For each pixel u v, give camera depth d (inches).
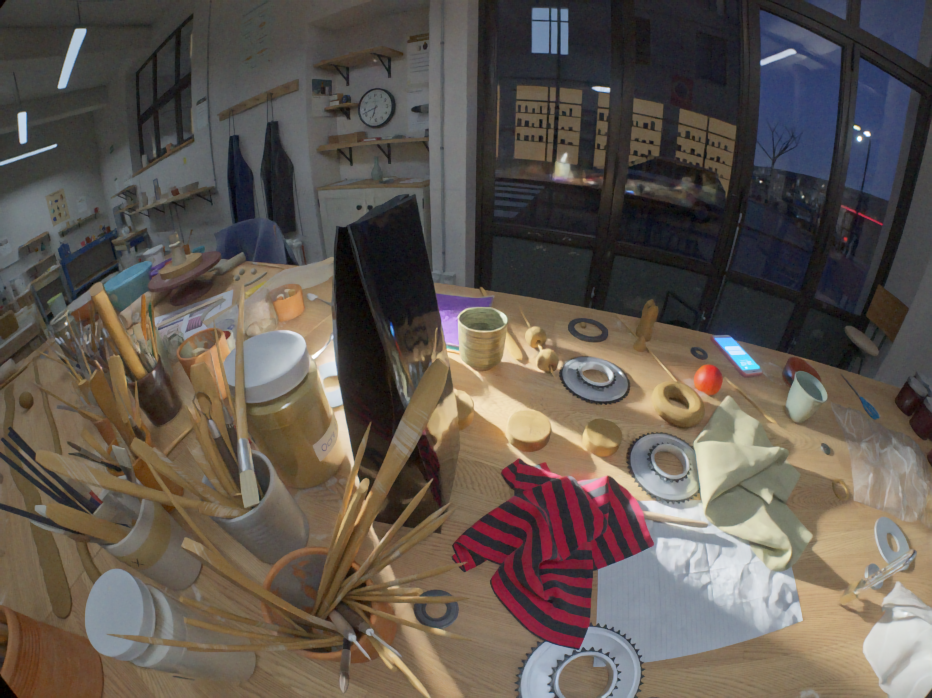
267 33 53.13
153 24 50.27
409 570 11.86
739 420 17.57
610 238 68.69
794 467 14.05
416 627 5.25
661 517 12.95
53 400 15.46
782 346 63.63
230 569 4.43
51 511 3.45
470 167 66.45
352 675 7.62
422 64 62.84
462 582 11.51
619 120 54.26
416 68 63.77
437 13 45.68
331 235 84.16
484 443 17.85
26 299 50.50
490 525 13.05
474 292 32.82
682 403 19.98
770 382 21.21
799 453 14.83
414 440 7.40
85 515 4.84
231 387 11.10
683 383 20.12
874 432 12.92
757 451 14.22
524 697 7.09
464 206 68.86
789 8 21.38
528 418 18.21
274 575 7.84
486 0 46.14
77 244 114.59
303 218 83.51
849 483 11.43
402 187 71.16
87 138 92.74
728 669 6.07
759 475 13.63
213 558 4.06
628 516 13.34
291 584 8.56
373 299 7.44
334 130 77.53
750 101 39.61
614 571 11.45
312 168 75.02
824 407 17.89
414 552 12.59
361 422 10.30
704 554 11.22
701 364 23.50
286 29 52.13
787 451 14.00
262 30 52.59
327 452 14.64
